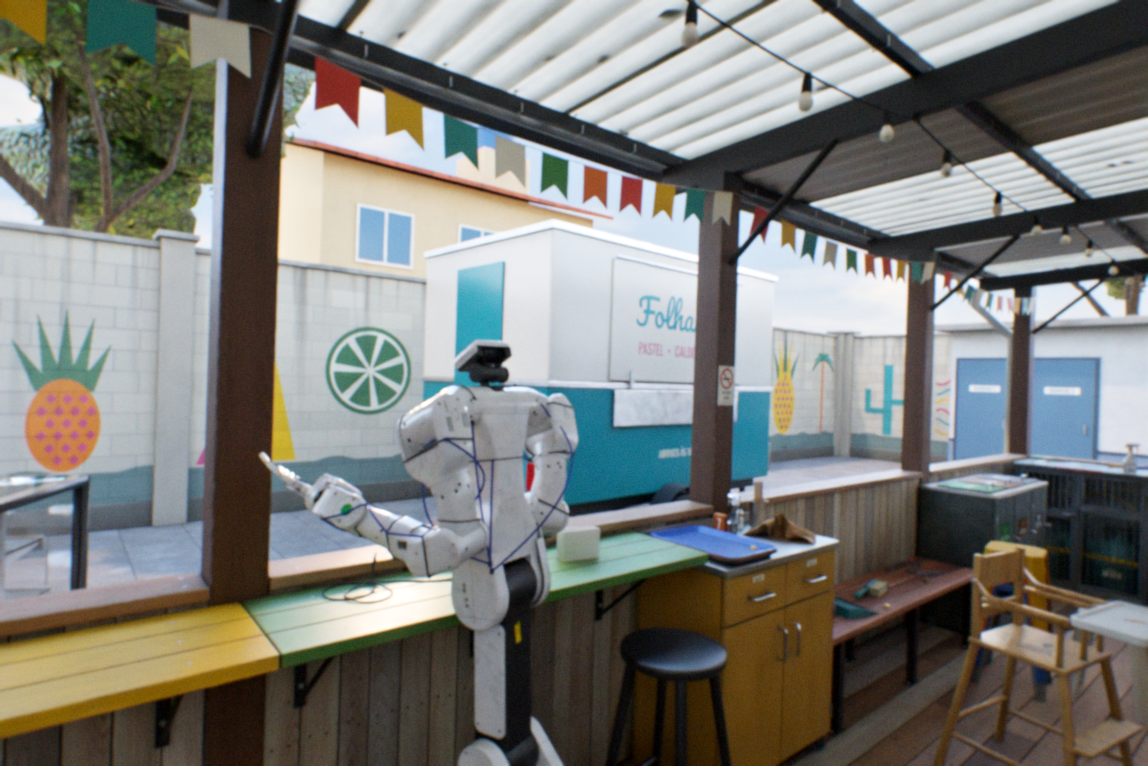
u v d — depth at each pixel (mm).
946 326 10285
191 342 6244
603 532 2478
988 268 5975
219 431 1613
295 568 1771
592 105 2776
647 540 2416
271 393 1689
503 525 1528
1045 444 9434
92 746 1470
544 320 4808
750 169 2888
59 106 7211
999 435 9896
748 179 3601
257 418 1669
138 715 1525
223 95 1629
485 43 2280
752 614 2342
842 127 2525
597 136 2889
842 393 14382
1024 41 2053
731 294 2943
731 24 2111
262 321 1671
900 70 2436
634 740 2564
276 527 6233
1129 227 4556
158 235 6036
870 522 3889
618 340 5227
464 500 1353
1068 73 2439
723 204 2866
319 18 2145
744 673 2319
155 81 7270
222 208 1609
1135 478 4777
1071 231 4681
